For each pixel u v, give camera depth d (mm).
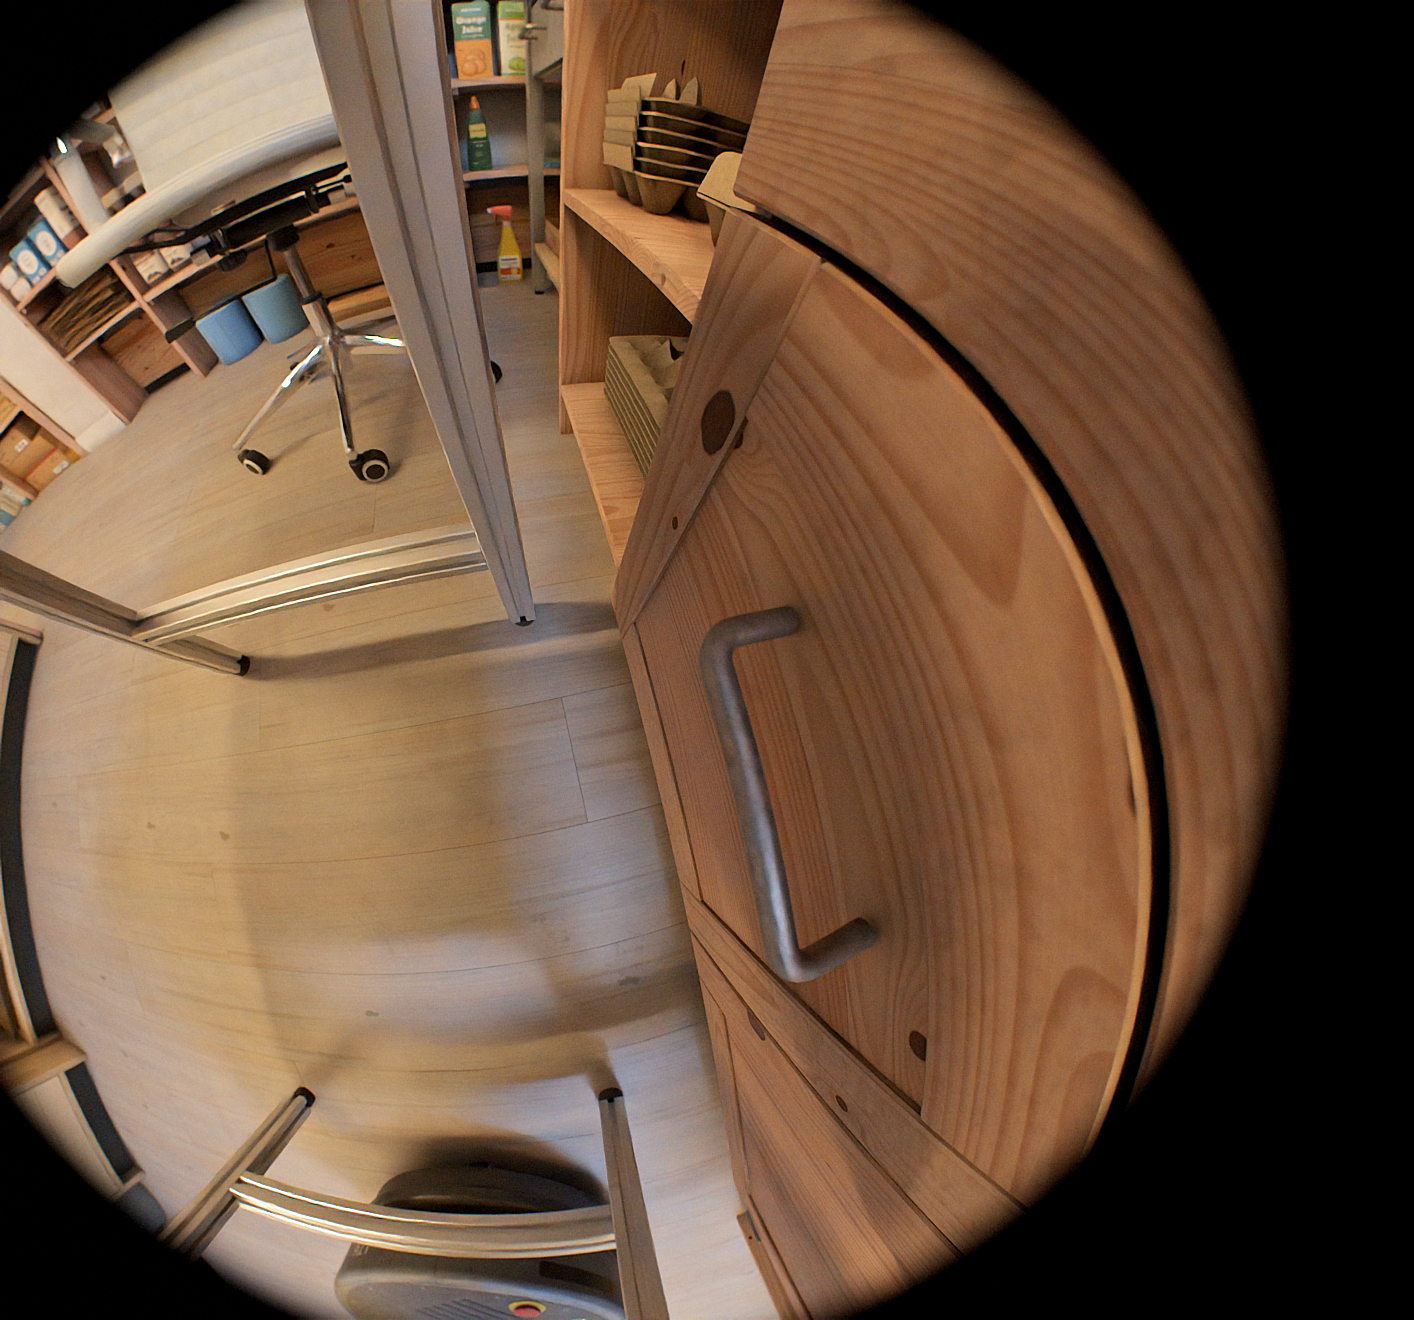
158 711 431
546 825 434
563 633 515
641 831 437
